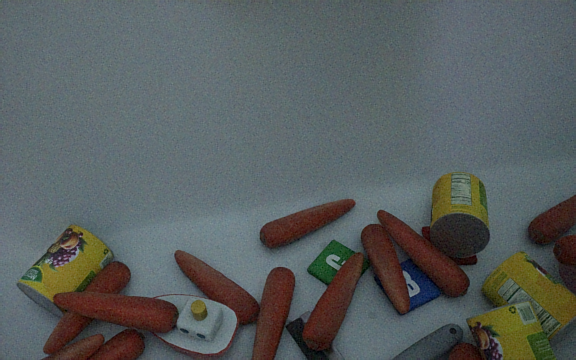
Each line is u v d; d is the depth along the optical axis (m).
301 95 0.724
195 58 0.656
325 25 0.661
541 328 0.600
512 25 0.714
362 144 0.798
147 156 0.738
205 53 0.654
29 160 0.704
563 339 0.675
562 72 0.779
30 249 0.776
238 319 0.666
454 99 0.779
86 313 0.647
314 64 0.696
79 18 0.593
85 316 0.669
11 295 0.744
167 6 0.604
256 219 0.812
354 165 0.817
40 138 0.686
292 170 0.801
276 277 0.707
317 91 0.725
